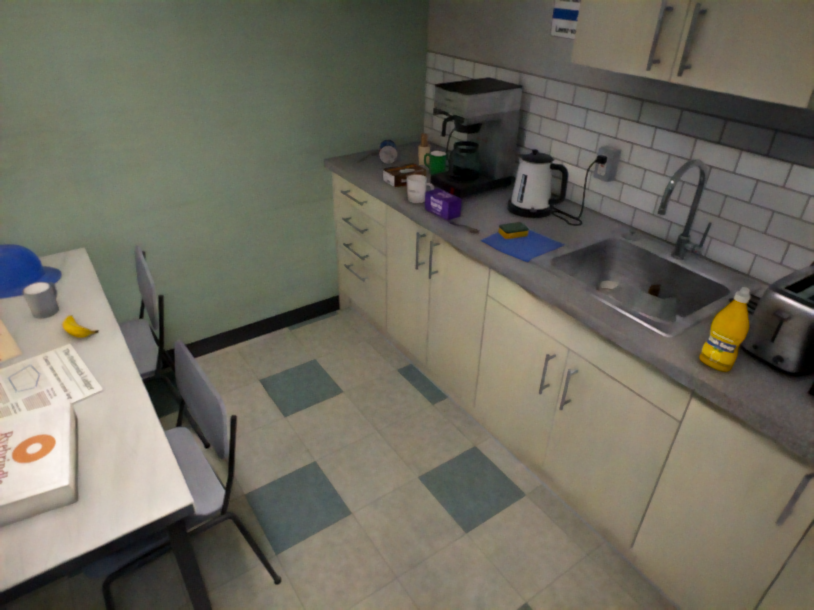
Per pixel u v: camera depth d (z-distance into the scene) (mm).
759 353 1410
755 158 1674
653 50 1464
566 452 1923
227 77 2315
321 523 2035
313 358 2857
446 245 2155
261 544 1960
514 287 1894
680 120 1829
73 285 2014
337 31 2492
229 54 2279
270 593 1811
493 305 2021
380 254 2629
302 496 2135
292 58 2432
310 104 2577
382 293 2731
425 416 2513
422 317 2475
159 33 2104
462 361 2307
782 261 1700
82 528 1175
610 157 2043
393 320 2719
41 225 2173
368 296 2874
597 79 2046
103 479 1283
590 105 2097
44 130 2037
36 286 1842
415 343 2601
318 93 2574
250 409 2533
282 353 2888
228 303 2812
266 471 2234
